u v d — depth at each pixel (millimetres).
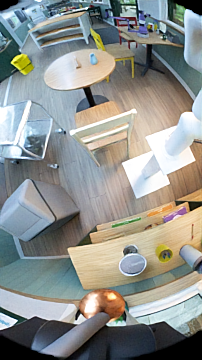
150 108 1570
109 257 648
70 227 1505
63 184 1598
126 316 91
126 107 1624
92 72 920
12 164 1782
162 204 1380
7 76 2285
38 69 2108
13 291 567
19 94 2044
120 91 1679
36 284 735
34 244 1542
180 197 1353
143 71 1645
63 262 1218
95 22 2379
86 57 975
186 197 1276
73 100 1773
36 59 2241
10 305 378
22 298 503
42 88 1944
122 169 1513
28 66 2002
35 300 506
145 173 1295
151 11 695
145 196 1427
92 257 662
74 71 955
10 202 824
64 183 1598
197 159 1374
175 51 1153
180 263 566
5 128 952
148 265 603
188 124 370
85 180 1562
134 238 646
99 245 669
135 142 1535
